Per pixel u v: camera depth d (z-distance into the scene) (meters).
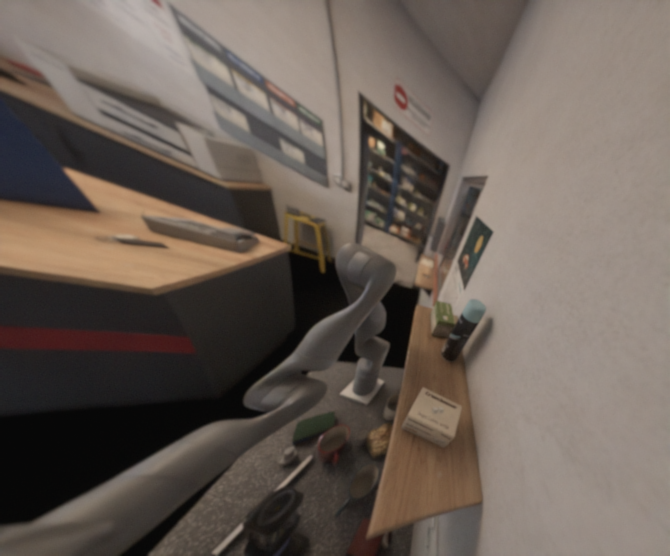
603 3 0.476
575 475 0.230
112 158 1.877
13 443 1.100
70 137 1.823
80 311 0.879
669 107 0.264
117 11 1.839
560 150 0.451
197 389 1.200
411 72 2.014
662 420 0.179
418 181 4.787
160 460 0.285
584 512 0.217
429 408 0.387
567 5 0.650
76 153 1.839
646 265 0.221
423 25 1.853
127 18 1.849
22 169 0.897
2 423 1.131
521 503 0.288
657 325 0.198
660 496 0.174
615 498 0.197
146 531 0.275
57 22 1.873
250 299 1.197
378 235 4.598
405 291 3.226
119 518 0.259
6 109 0.853
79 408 1.183
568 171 0.400
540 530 0.256
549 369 0.300
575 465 0.232
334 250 2.820
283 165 2.253
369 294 0.394
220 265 1.004
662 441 0.177
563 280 0.325
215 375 1.192
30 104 1.752
